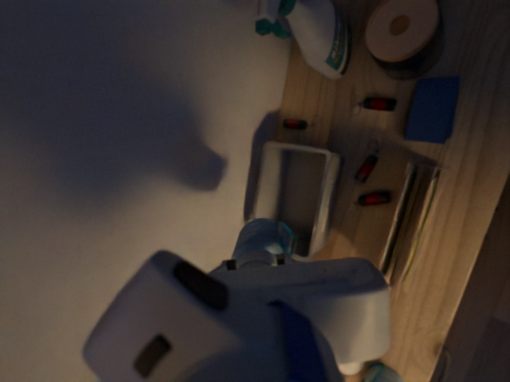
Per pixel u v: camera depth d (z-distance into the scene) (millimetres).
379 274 195
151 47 372
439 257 468
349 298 170
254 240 318
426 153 467
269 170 582
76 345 402
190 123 456
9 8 259
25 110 287
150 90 387
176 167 458
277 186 620
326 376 107
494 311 1103
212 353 110
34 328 351
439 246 467
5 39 262
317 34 427
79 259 372
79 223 360
